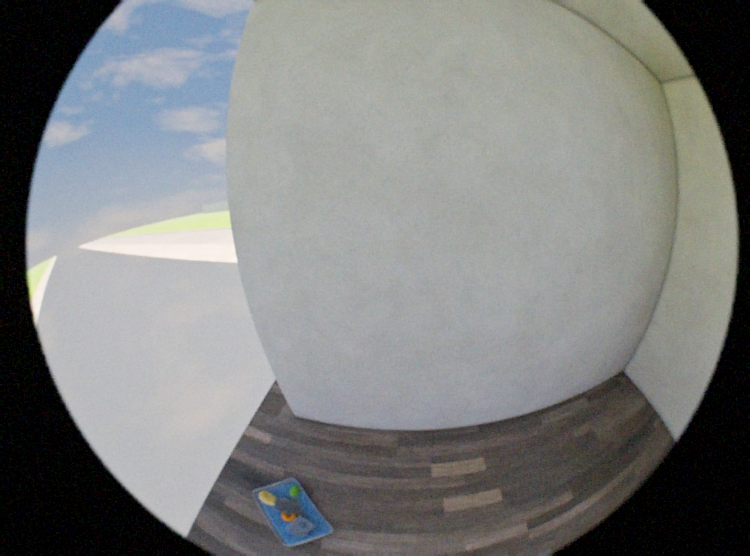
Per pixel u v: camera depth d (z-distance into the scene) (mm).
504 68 607
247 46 637
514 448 845
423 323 927
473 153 727
